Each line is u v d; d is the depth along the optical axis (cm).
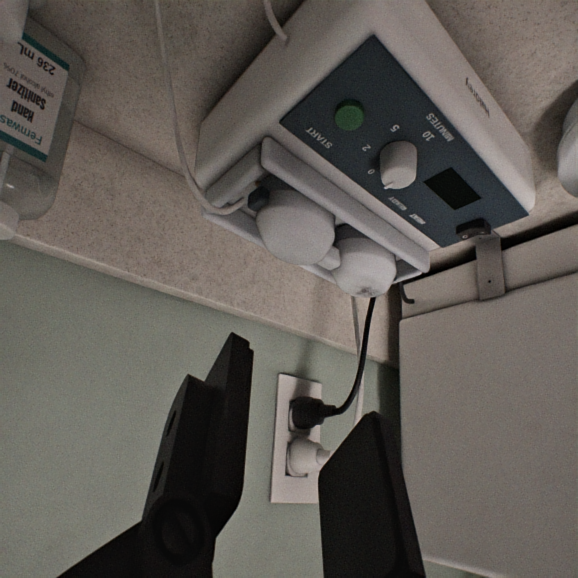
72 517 33.2
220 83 32.0
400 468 11.2
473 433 46.0
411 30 21.4
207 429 9.3
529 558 39.3
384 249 35.1
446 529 46.2
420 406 52.2
